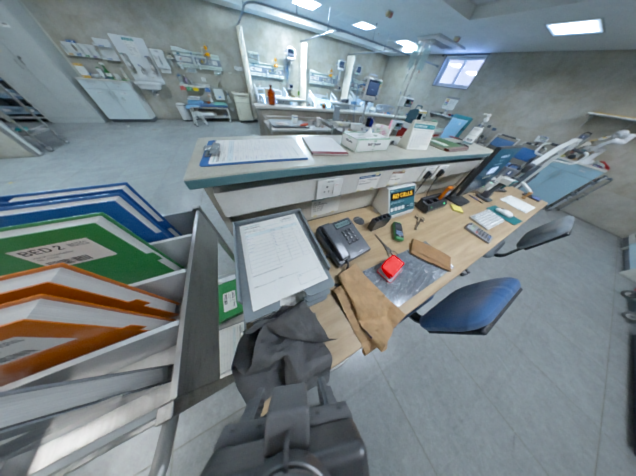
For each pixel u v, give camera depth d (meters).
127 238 0.350
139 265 0.400
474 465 0.678
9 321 0.171
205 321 0.384
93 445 0.192
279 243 0.454
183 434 0.648
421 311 1.187
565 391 0.911
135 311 0.336
